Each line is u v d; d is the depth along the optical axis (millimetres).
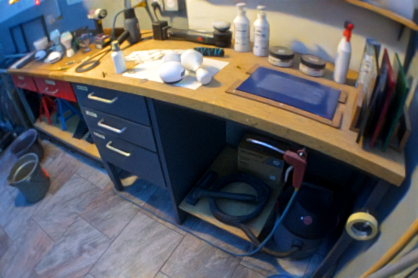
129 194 1710
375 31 706
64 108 1878
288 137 672
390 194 701
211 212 1348
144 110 951
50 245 1477
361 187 1278
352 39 798
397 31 639
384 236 620
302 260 1337
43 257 1420
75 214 1628
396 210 593
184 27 1222
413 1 491
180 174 1298
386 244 577
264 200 1337
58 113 2095
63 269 1369
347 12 723
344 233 857
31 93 2089
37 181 1601
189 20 1143
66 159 1992
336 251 929
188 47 1051
